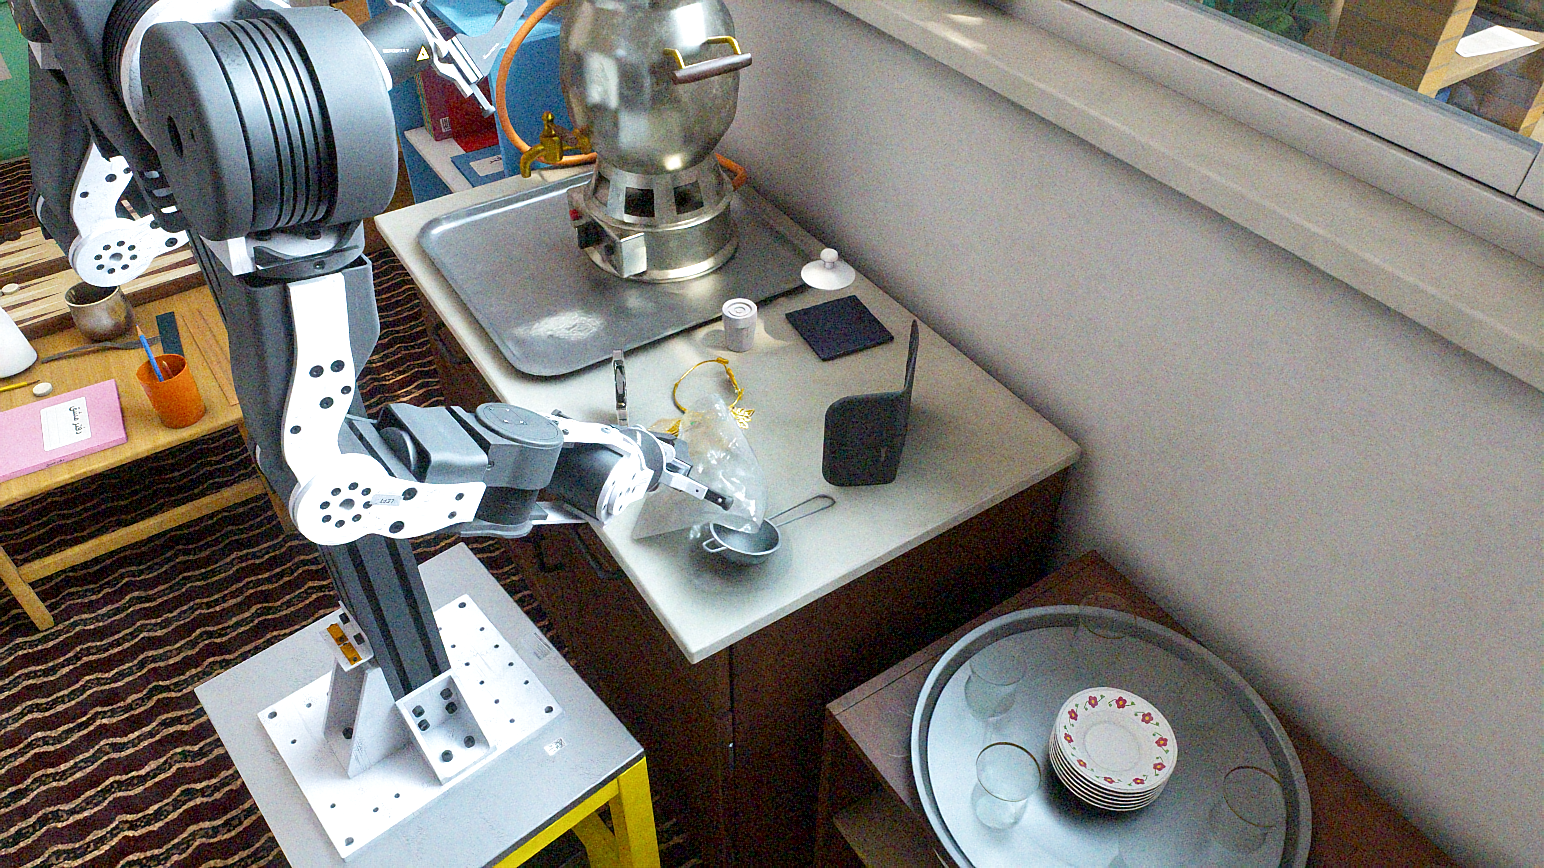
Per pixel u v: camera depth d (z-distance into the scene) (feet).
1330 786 3.253
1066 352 3.794
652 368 4.112
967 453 3.775
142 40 1.586
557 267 4.604
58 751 5.105
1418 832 3.142
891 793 3.267
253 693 3.569
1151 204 3.221
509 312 4.357
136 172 1.891
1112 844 3.099
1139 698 3.268
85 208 2.530
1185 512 3.588
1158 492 3.662
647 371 4.098
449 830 3.219
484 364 4.120
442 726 3.426
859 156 4.416
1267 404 3.133
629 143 4.088
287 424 1.891
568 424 2.582
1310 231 2.695
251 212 1.601
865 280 4.571
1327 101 2.887
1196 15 3.129
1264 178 2.866
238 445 6.724
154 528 5.674
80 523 6.214
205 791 4.964
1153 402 3.524
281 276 1.736
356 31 1.645
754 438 3.822
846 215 4.665
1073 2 3.508
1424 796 3.170
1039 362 3.939
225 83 1.509
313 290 1.783
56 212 2.544
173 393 5.237
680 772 4.287
